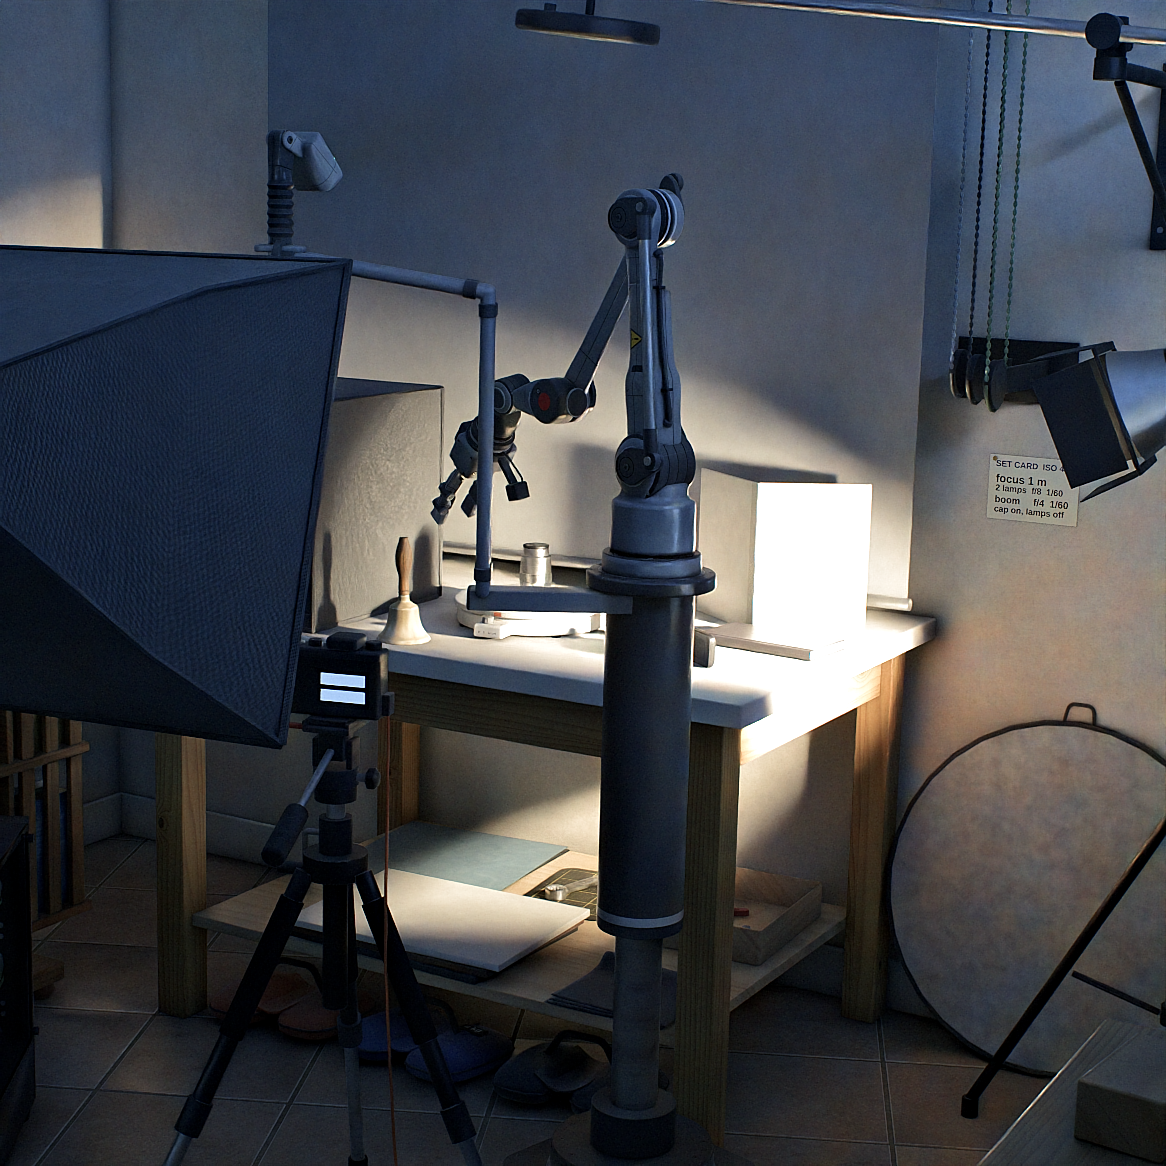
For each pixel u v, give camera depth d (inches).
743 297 133.92
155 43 162.30
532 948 128.67
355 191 147.90
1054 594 132.33
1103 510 129.94
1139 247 126.44
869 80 127.52
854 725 140.70
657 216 101.73
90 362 77.27
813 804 143.14
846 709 130.74
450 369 146.05
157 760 134.84
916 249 127.60
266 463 81.82
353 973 106.15
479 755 156.67
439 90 143.15
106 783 174.29
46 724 134.31
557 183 139.56
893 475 130.52
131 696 82.64
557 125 138.91
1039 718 134.04
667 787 105.83
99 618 77.78
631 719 105.03
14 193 157.70
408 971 98.70
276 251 101.09
